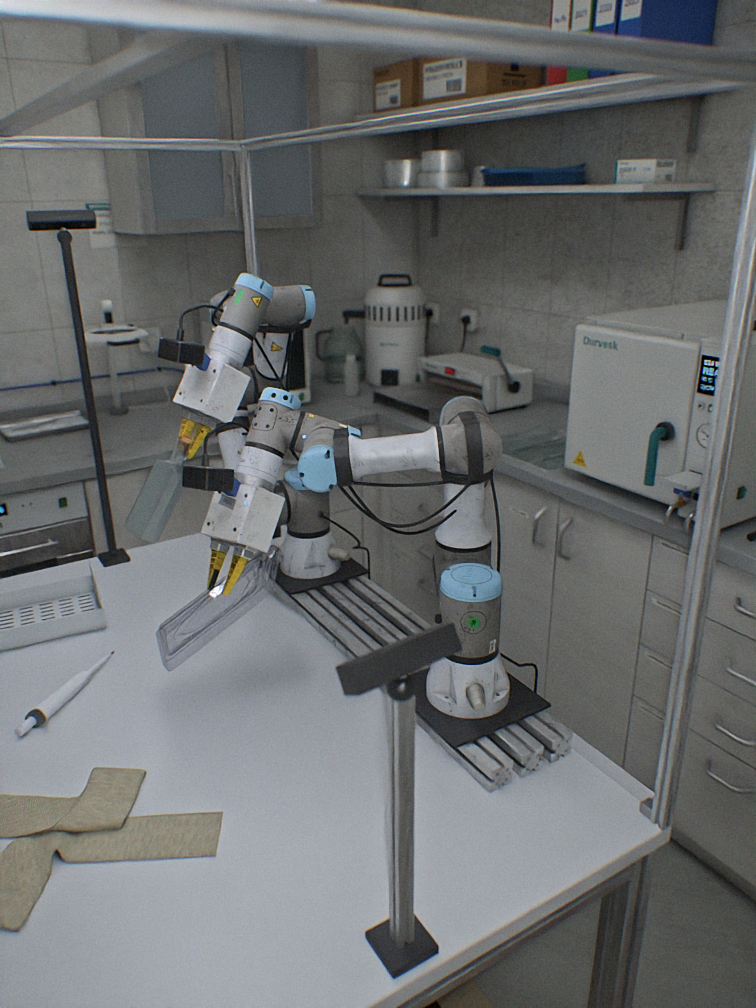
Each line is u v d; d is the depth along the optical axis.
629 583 1.939
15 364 2.616
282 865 0.970
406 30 0.504
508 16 2.646
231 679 1.343
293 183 2.624
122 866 0.972
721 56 0.647
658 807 1.012
